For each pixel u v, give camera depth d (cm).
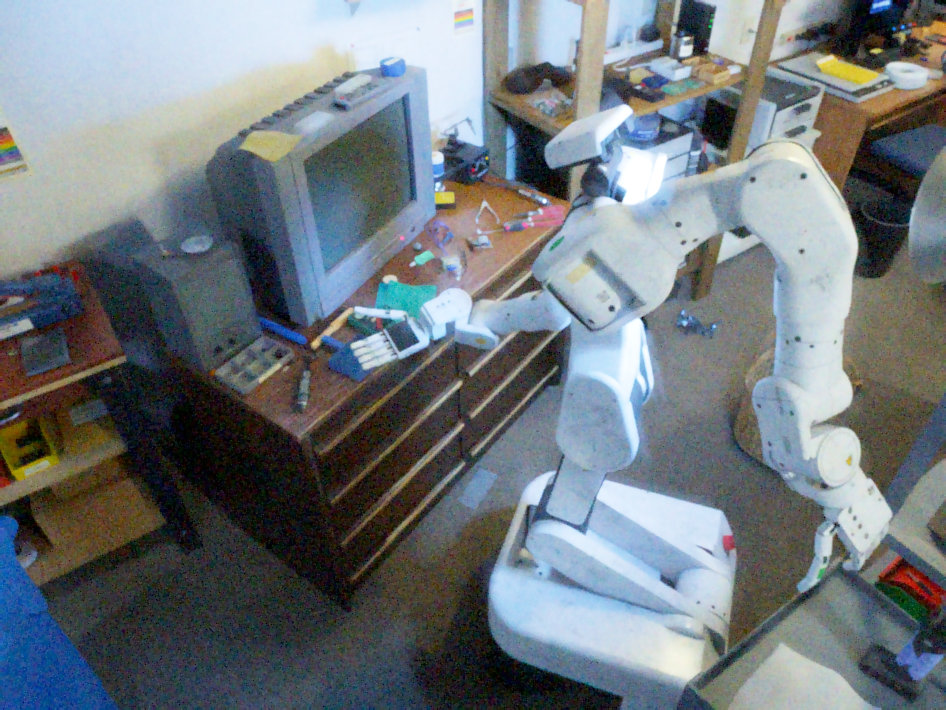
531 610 169.9
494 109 252.6
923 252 97.7
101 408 202.6
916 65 309.0
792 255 80.3
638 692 164.6
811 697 115.6
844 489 93.4
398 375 184.2
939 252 96.9
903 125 364.4
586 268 93.3
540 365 261.4
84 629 208.6
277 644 204.0
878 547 223.3
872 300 315.9
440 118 246.4
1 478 183.0
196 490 245.6
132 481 211.1
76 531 210.8
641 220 87.1
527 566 196.7
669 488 242.0
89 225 198.9
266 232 165.6
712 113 294.7
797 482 98.8
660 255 87.4
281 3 195.3
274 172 150.9
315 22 203.5
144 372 235.1
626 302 95.1
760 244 350.7
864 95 294.0
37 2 164.4
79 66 176.3
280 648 203.1
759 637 123.7
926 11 390.4
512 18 240.6
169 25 182.6
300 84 211.1
